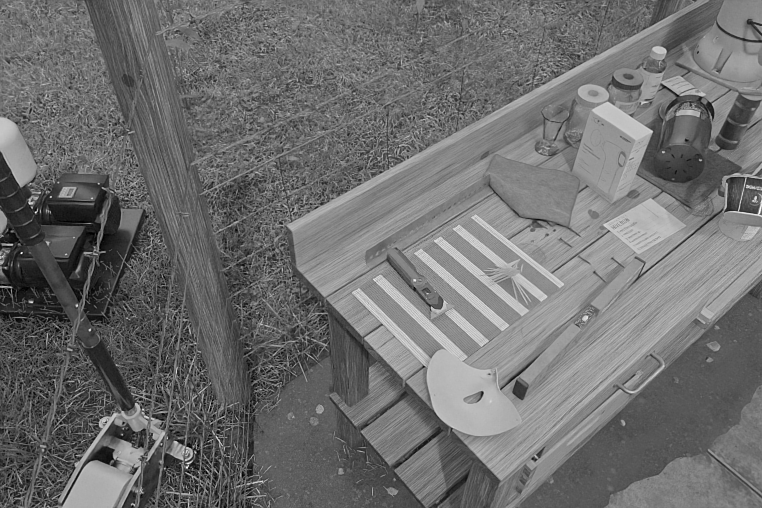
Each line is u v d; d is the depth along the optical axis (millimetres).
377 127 2903
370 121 2925
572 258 1394
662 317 1283
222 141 2845
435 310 1267
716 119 1697
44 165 2710
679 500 1856
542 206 1460
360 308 1288
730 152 1611
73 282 2141
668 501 1854
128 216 2478
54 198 2217
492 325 1261
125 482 1711
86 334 1463
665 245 1407
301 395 2058
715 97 1759
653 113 1710
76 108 2973
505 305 1292
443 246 1392
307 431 1979
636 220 1454
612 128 1390
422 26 3463
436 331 1250
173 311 2212
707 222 1471
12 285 2178
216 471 1859
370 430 1715
